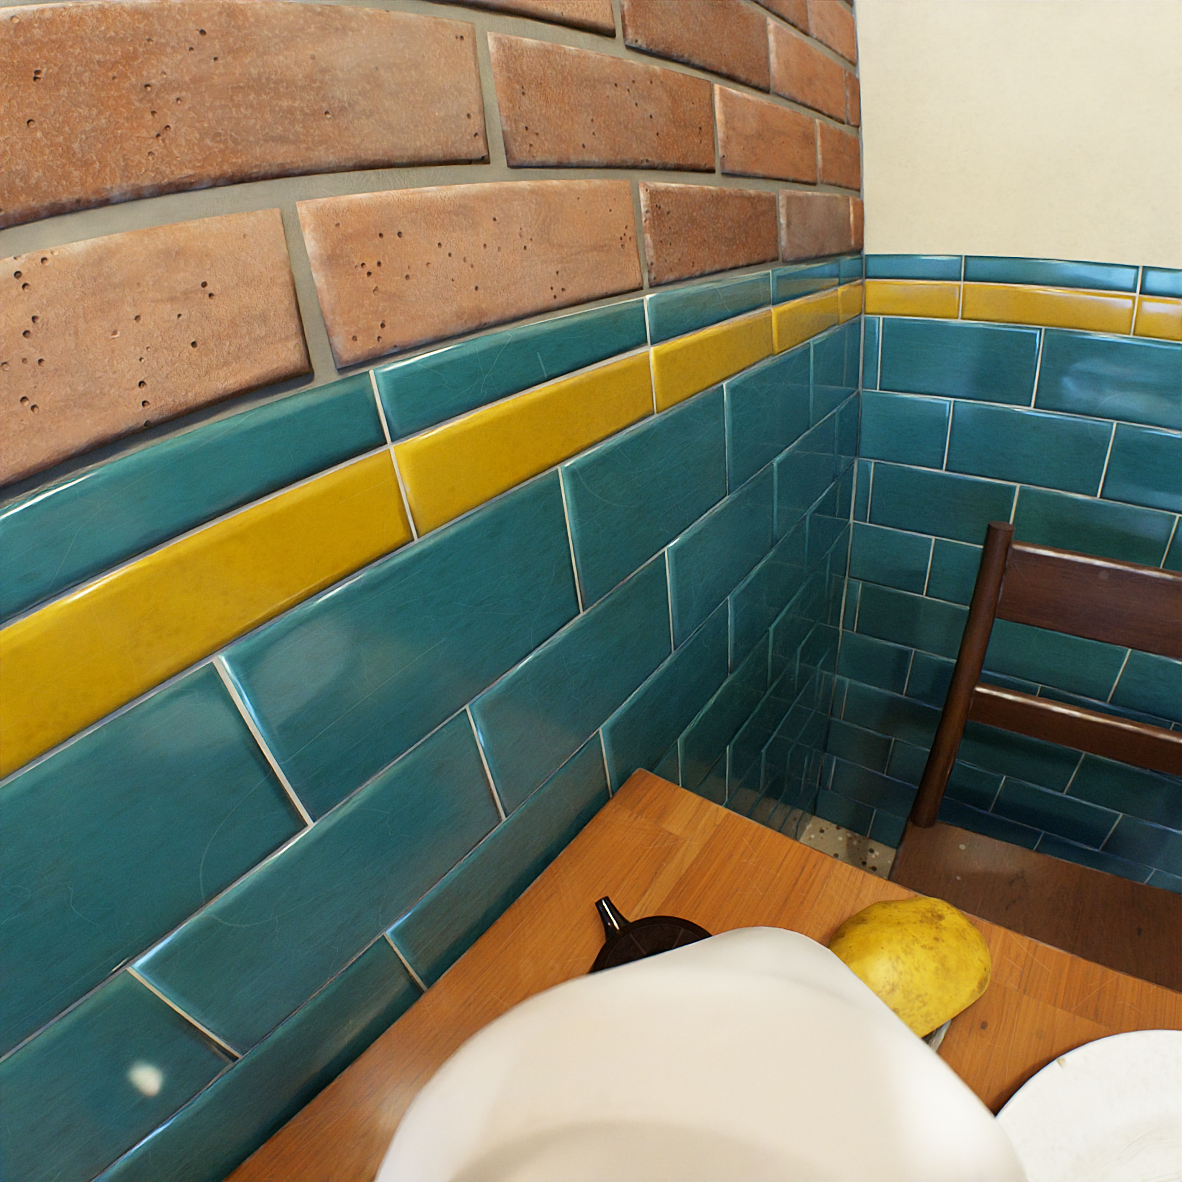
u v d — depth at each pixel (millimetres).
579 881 392
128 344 160
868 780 1075
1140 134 438
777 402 555
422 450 260
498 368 284
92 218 144
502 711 341
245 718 222
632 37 295
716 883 377
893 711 972
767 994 51
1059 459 645
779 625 700
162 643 188
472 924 363
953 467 741
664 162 347
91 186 139
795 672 805
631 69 304
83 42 122
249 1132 244
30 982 158
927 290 663
